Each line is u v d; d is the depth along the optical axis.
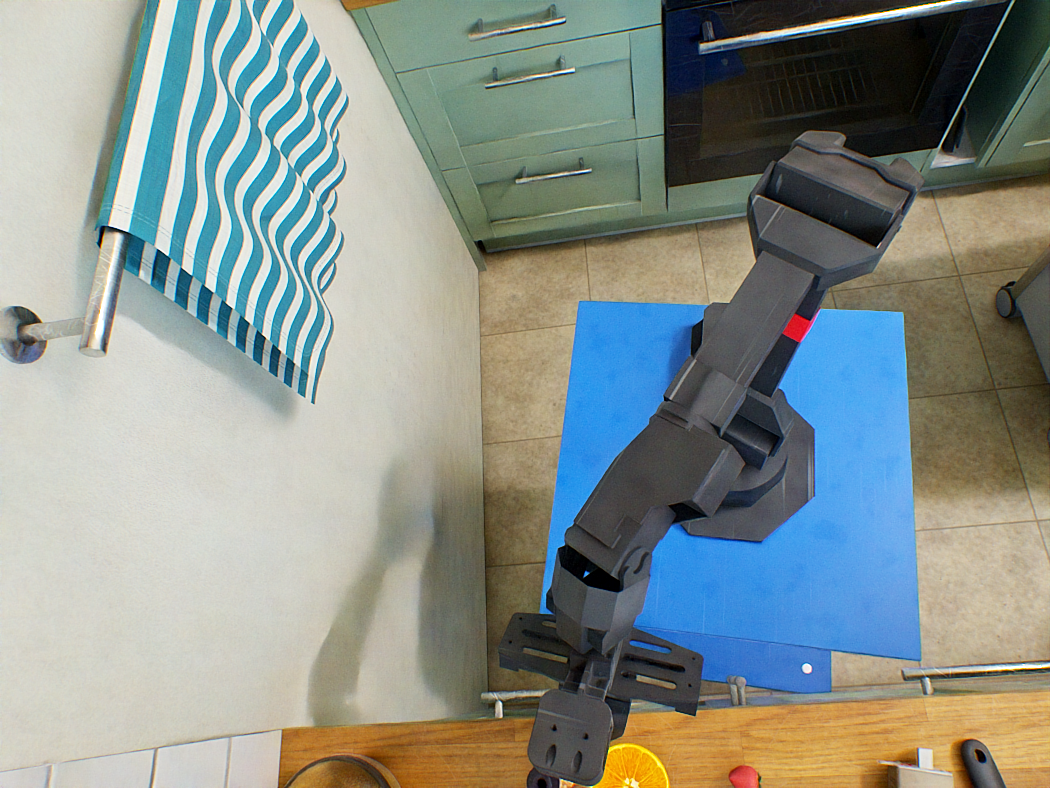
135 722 0.537
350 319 1.040
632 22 1.227
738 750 0.641
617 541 0.454
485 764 0.674
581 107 1.418
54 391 0.497
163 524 0.593
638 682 0.500
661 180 1.632
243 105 0.667
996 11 1.216
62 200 0.524
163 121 0.528
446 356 1.540
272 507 0.768
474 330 1.836
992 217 1.758
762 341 0.482
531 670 0.532
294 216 0.711
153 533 0.580
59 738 0.469
